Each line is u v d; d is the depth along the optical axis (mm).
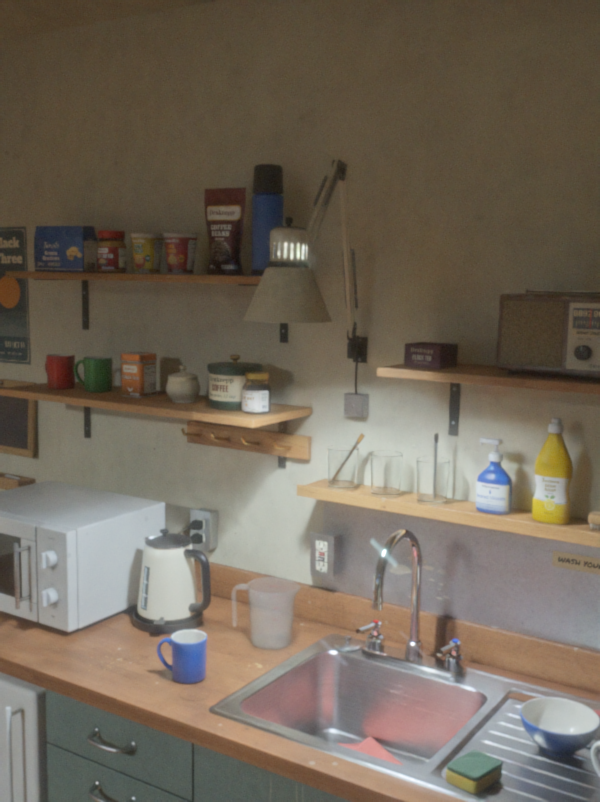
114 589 2384
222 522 2559
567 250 1963
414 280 2163
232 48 2367
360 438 2209
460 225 2087
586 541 1875
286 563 2455
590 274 1943
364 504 2149
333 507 2351
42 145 2775
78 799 2101
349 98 2202
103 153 2646
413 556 2103
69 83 2687
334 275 2278
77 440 2834
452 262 2107
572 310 1795
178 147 2497
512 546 2100
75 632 2302
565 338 1811
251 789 1817
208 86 2421
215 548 2583
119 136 2606
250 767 1812
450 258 2108
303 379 2362
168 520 2667
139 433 2691
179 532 2466
